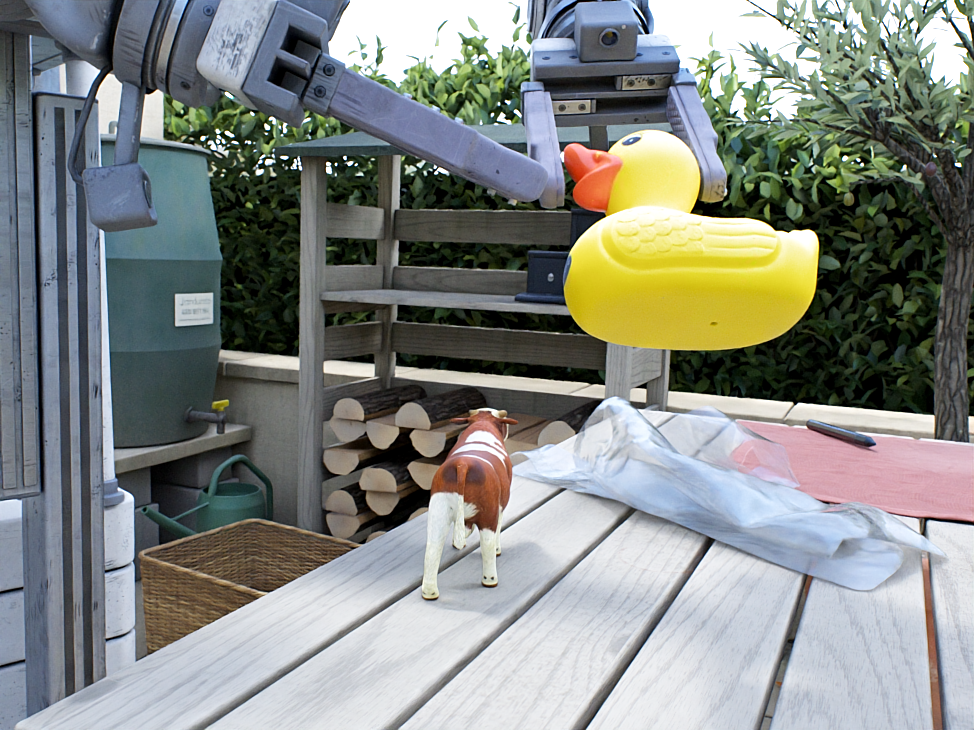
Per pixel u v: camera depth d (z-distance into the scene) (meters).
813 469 0.850
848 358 2.573
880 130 1.653
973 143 1.607
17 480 0.858
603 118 0.535
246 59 0.357
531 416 2.388
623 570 0.566
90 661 0.919
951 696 0.414
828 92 1.618
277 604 0.494
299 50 0.377
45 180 0.843
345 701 0.391
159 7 0.358
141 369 2.427
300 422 2.282
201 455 2.703
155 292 2.420
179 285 2.467
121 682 0.401
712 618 0.495
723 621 0.491
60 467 0.879
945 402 1.673
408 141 0.391
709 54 2.795
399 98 0.388
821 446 0.955
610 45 0.509
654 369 2.193
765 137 2.653
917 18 1.534
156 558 2.053
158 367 2.452
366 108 0.387
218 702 0.386
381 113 0.388
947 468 0.871
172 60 0.370
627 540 0.626
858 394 2.655
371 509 2.353
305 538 2.201
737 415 2.223
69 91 1.000
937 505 0.741
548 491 0.748
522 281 2.407
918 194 1.588
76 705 0.380
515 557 0.583
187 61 0.367
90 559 0.908
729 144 2.683
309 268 2.229
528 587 0.531
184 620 1.944
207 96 0.387
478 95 2.899
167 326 2.453
